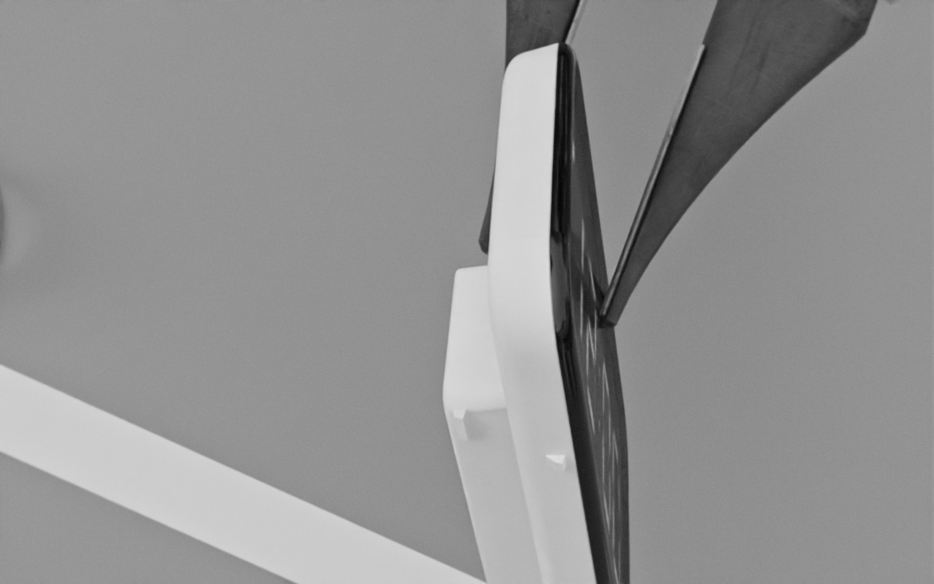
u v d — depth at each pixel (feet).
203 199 1.975
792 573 1.947
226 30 2.101
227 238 1.958
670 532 1.930
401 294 1.985
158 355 1.863
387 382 1.924
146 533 1.761
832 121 2.304
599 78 2.228
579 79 1.037
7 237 1.882
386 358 1.939
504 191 0.903
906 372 2.131
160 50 2.060
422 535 1.845
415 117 2.115
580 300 0.977
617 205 2.135
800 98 2.308
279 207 1.998
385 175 2.061
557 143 0.916
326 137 2.064
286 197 2.007
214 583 1.755
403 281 1.995
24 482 1.752
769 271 2.150
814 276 2.166
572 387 0.877
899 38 2.416
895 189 2.275
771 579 1.936
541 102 0.952
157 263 1.918
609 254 2.095
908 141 2.324
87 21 2.051
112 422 1.810
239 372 1.880
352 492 1.847
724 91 1.071
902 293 2.191
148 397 1.836
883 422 2.084
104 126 1.986
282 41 2.116
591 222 1.116
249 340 1.902
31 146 1.947
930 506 2.043
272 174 2.017
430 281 2.005
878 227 2.234
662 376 2.029
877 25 2.417
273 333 1.915
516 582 1.044
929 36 2.435
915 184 2.289
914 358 2.145
